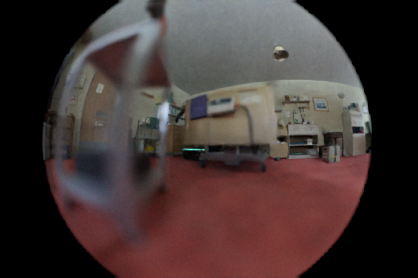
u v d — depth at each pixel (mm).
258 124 931
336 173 527
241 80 2953
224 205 466
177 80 3014
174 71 2549
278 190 567
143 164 432
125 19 639
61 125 147
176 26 1148
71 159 777
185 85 3346
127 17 617
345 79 1018
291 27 771
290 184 625
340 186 302
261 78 2689
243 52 1803
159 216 341
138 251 143
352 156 920
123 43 249
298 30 752
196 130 1258
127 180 202
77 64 144
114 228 191
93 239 93
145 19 821
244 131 993
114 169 177
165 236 236
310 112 2115
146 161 470
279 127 2595
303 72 1852
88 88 1074
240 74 2655
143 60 223
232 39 1478
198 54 1960
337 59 708
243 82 3052
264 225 278
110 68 371
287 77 2322
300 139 2251
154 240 206
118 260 81
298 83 2261
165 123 613
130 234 168
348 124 1177
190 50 1822
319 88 1883
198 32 1339
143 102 2352
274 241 186
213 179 923
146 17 786
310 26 498
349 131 1155
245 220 330
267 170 1180
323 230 122
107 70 370
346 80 1014
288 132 2177
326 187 388
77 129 985
